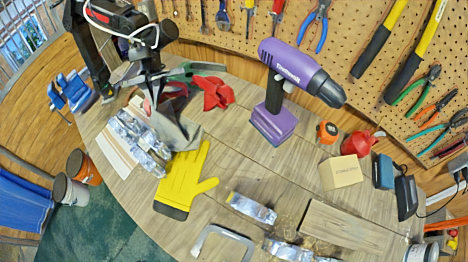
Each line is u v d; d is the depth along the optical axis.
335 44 0.269
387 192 0.314
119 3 0.420
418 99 0.182
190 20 0.425
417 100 0.186
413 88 0.175
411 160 0.300
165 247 0.252
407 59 0.158
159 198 0.312
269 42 0.248
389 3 0.112
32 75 0.354
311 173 0.366
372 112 0.318
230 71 0.577
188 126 0.410
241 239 0.268
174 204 0.308
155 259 0.794
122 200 0.299
